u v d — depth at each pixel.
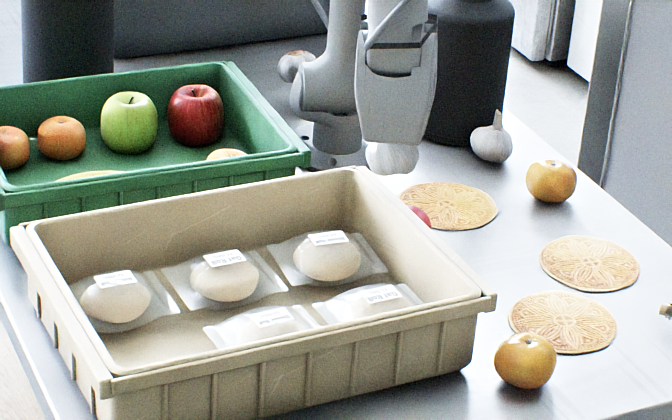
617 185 2.899
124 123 1.901
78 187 1.699
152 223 1.658
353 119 1.927
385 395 1.534
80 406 1.480
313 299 1.660
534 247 1.820
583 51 4.314
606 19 2.872
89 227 1.622
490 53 1.982
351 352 1.482
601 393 1.562
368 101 1.601
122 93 1.938
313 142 1.964
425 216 1.776
